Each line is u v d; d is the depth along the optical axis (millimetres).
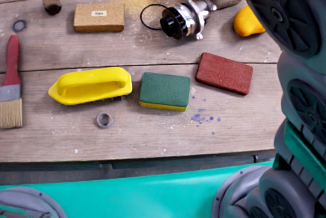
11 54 701
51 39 739
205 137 696
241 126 711
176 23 701
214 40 775
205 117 710
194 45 766
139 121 694
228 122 711
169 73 736
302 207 332
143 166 822
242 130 708
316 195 313
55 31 747
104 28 745
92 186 599
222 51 768
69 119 682
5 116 656
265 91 744
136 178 617
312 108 196
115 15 743
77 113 688
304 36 153
